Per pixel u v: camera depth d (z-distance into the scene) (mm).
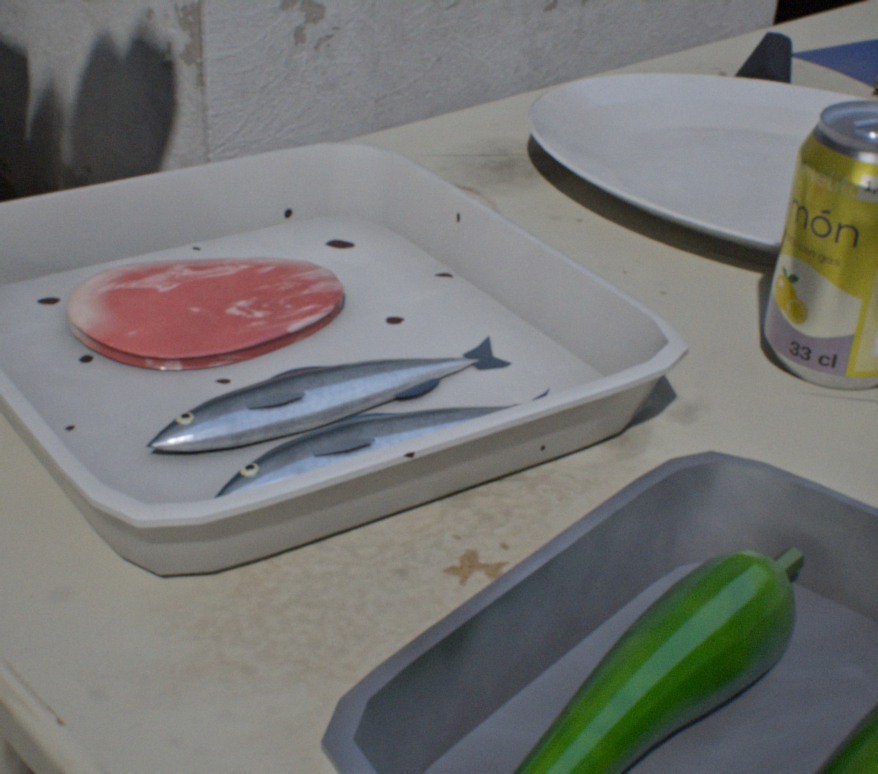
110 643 505
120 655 500
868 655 512
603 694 442
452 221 742
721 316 727
